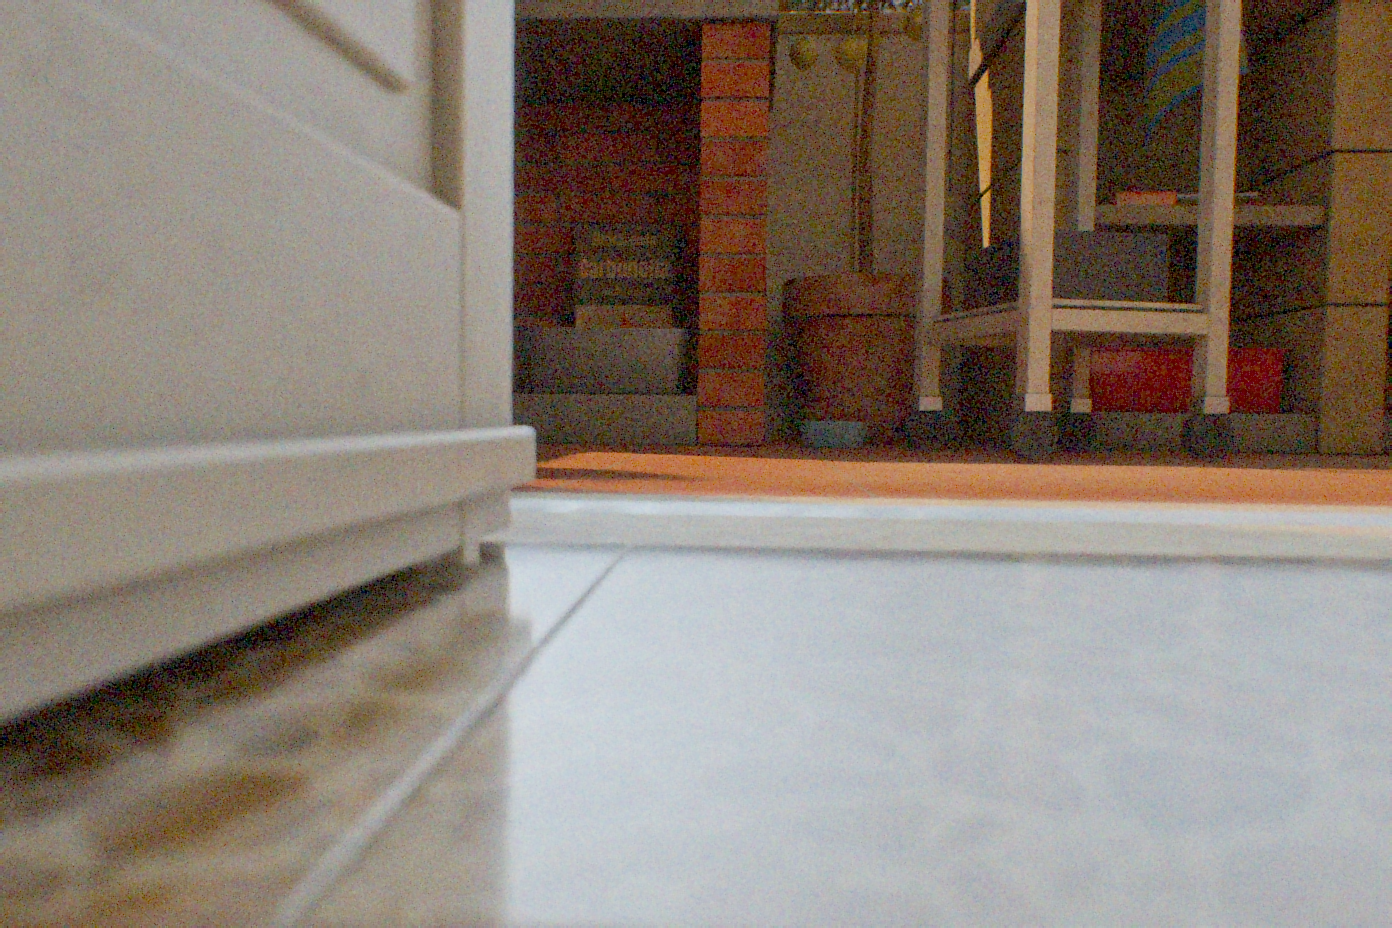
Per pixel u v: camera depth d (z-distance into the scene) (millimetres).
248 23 283
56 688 197
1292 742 212
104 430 209
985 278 1670
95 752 197
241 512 234
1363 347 1878
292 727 213
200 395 242
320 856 153
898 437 1944
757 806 174
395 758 195
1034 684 255
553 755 198
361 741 205
